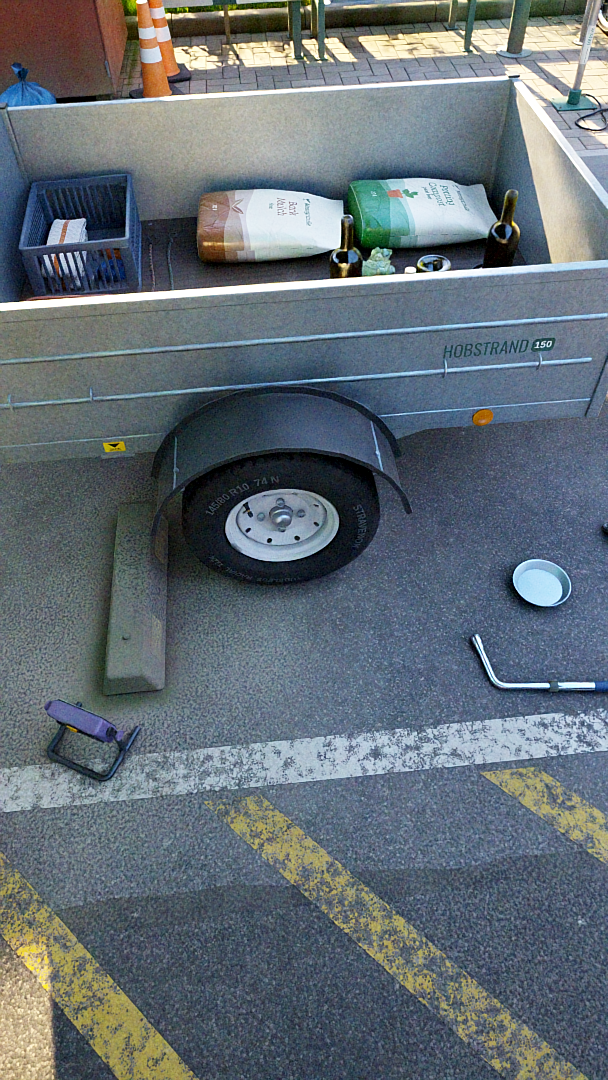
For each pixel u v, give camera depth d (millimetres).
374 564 1938
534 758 1590
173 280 2084
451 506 2063
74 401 1586
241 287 1426
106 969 1352
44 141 2099
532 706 1669
